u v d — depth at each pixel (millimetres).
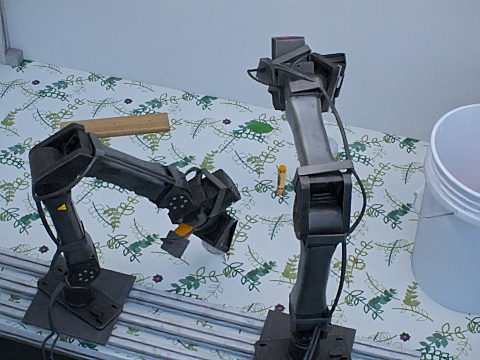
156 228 2044
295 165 2214
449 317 1887
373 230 2065
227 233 1869
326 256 1543
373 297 1922
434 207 1774
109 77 2440
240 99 2375
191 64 2340
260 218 2080
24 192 2110
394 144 2285
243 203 2113
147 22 2285
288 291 1926
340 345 1771
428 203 1801
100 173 1585
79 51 2413
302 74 1574
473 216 1678
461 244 1754
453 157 1919
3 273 1927
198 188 1716
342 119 2326
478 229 1703
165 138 2267
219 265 1972
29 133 2262
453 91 2170
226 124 2315
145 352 1768
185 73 2366
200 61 2325
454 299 1872
